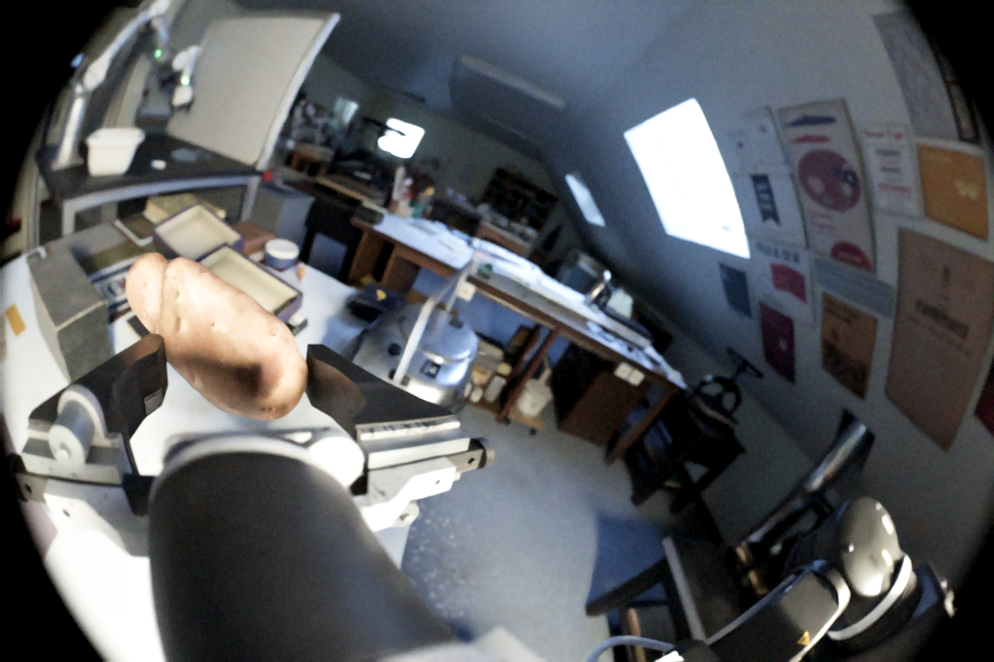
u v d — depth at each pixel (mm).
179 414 288
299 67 996
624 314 2177
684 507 2009
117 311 282
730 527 1858
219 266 518
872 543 104
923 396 467
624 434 2784
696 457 1796
